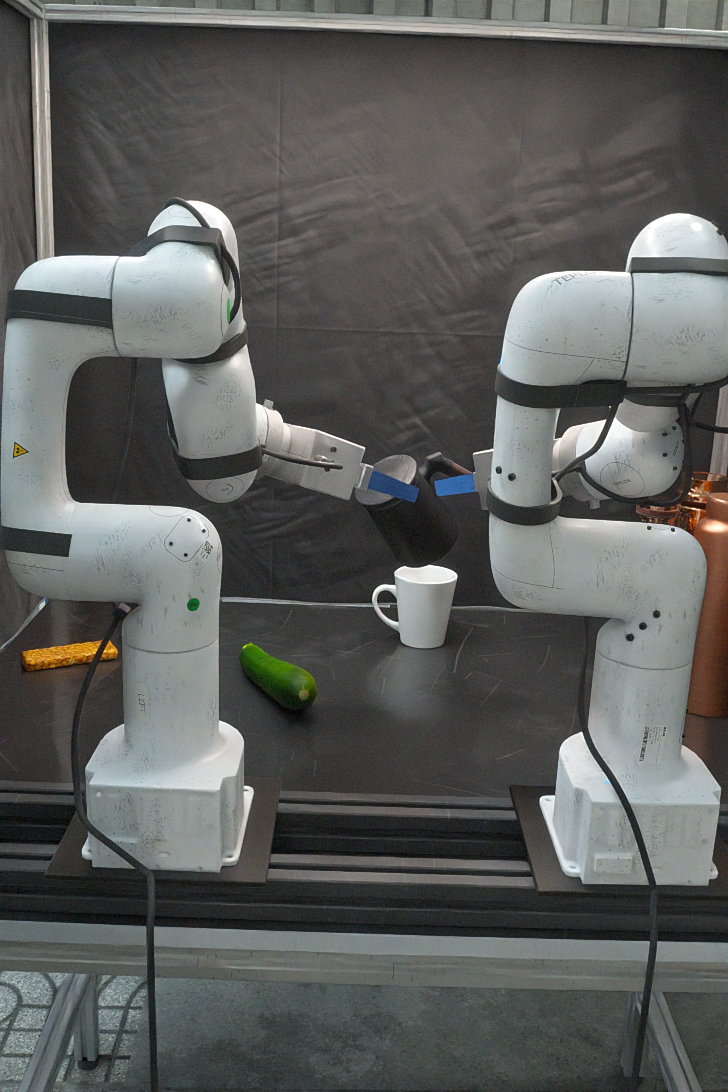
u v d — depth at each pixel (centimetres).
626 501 101.6
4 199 139.1
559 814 91.1
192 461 100.4
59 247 153.5
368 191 151.4
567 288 76.9
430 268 154.6
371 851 97.9
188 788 83.8
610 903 86.8
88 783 86.3
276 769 113.3
